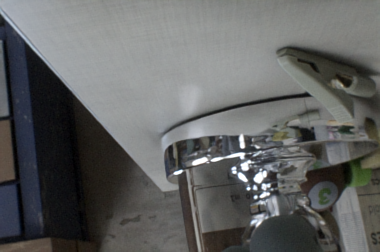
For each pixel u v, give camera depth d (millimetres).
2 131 1626
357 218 1048
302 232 143
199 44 210
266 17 195
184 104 287
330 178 486
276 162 327
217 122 304
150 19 183
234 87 271
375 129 326
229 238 418
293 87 286
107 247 2127
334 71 251
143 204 2150
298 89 291
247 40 214
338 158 362
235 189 427
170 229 2128
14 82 1668
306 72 232
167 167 336
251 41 215
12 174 1601
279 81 272
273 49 227
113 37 192
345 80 271
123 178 2172
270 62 243
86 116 2223
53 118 1922
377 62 266
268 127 295
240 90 277
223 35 205
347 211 1062
